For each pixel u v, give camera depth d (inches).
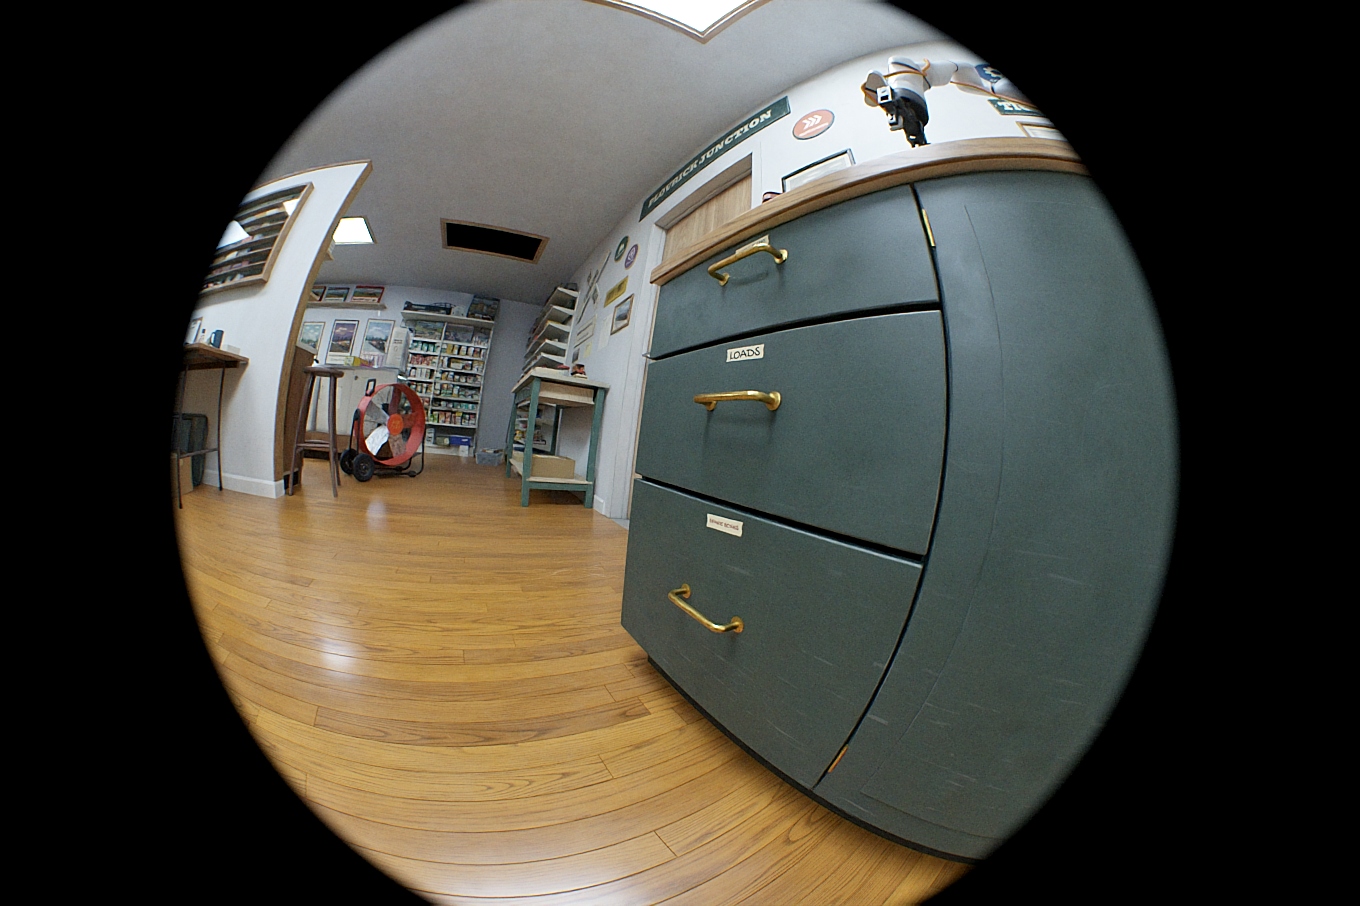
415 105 21.06
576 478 87.62
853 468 10.66
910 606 8.15
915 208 7.46
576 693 20.00
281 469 30.76
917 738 6.02
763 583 13.61
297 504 31.57
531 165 64.09
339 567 23.22
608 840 7.55
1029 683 3.40
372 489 57.97
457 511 60.14
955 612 6.69
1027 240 3.83
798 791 11.26
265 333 20.90
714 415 17.29
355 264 90.14
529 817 7.82
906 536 8.69
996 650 4.98
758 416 14.72
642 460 23.36
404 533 40.71
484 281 148.07
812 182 10.73
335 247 66.73
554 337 145.67
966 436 7.17
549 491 101.16
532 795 9.51
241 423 19.25
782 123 35.60
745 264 15.74
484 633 24.40
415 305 140.62
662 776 13.07
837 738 8.77
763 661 12.88
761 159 41.07
